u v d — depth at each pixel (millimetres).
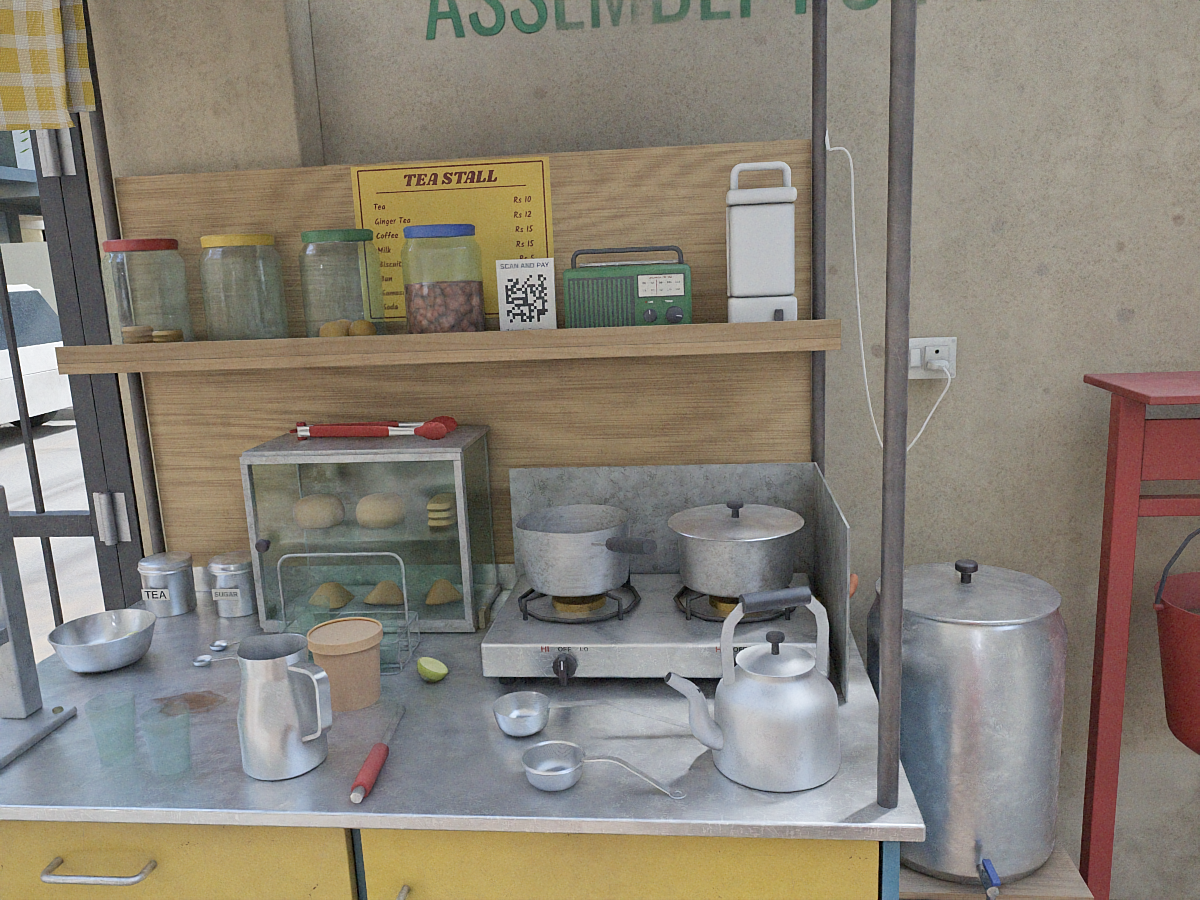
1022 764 1389
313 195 1649
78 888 1163
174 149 1696
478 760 1169
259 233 1673
